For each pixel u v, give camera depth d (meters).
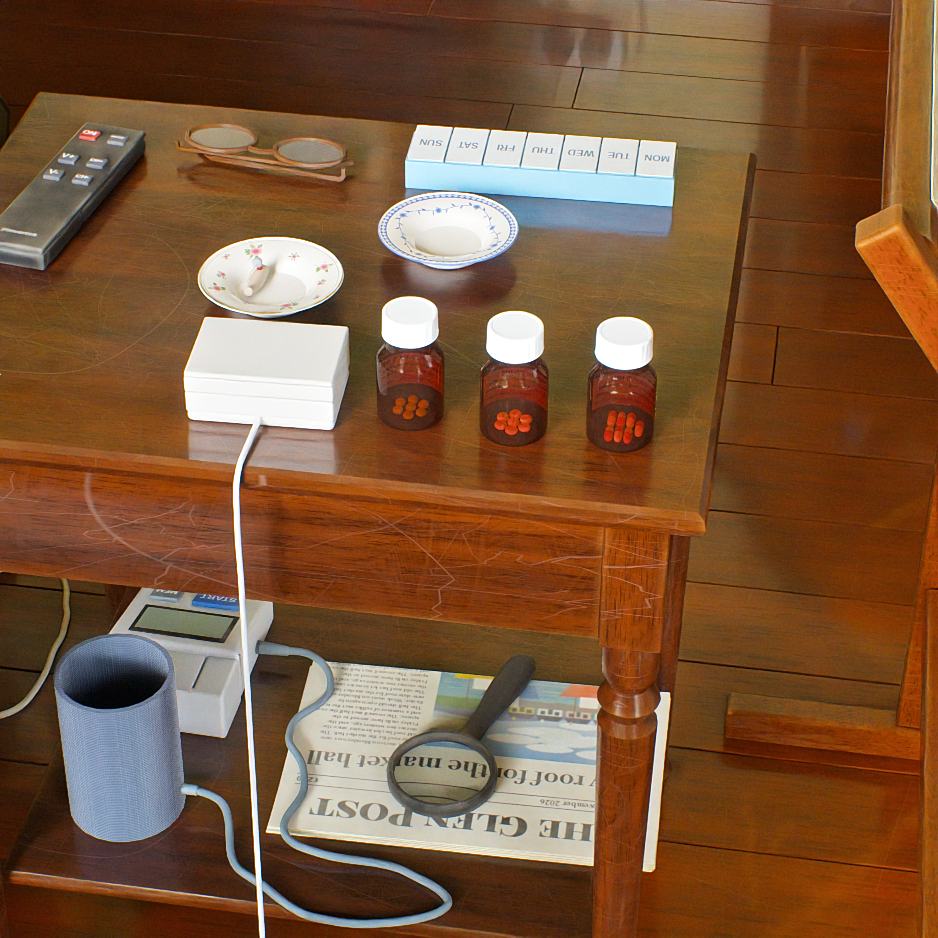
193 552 1.513
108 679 1.797
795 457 2.494
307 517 1.481
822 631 2.269
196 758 1.858
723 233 1.656
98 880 1.753
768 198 2.924
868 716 2.122
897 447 2.509
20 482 1.502
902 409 2.565
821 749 2.139
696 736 2.151
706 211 1.680
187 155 1.740
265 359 1.461
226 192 1.697
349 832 1.785
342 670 1.931
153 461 1.442
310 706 1.887
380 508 1.467
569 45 3.253
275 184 1.707
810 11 3.342
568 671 1.942
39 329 1.553
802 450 2.505
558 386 1.505
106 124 1.776
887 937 1.960
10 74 3.174
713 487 2.451
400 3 3.354
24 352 1.532
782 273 2.785
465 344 1.542
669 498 1.412
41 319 1.563
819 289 2.758
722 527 2.398
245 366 1.455
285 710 1.903
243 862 1.769
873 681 2.213
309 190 1.700
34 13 3.321
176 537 1.508
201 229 1.656
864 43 3.263
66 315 1.567
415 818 1.797
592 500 1.410
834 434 2.528
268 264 1.600
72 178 1.676
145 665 1.786
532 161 1.686
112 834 1.781
